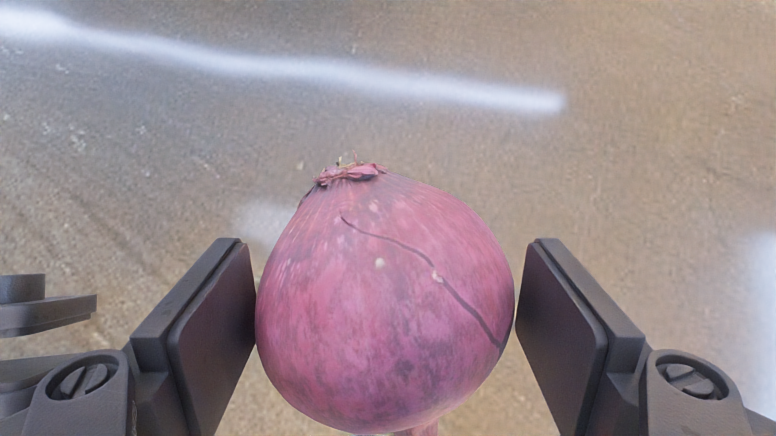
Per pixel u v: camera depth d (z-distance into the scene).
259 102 0.253
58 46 0.266
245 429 0.221
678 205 0.231
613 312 0.072
